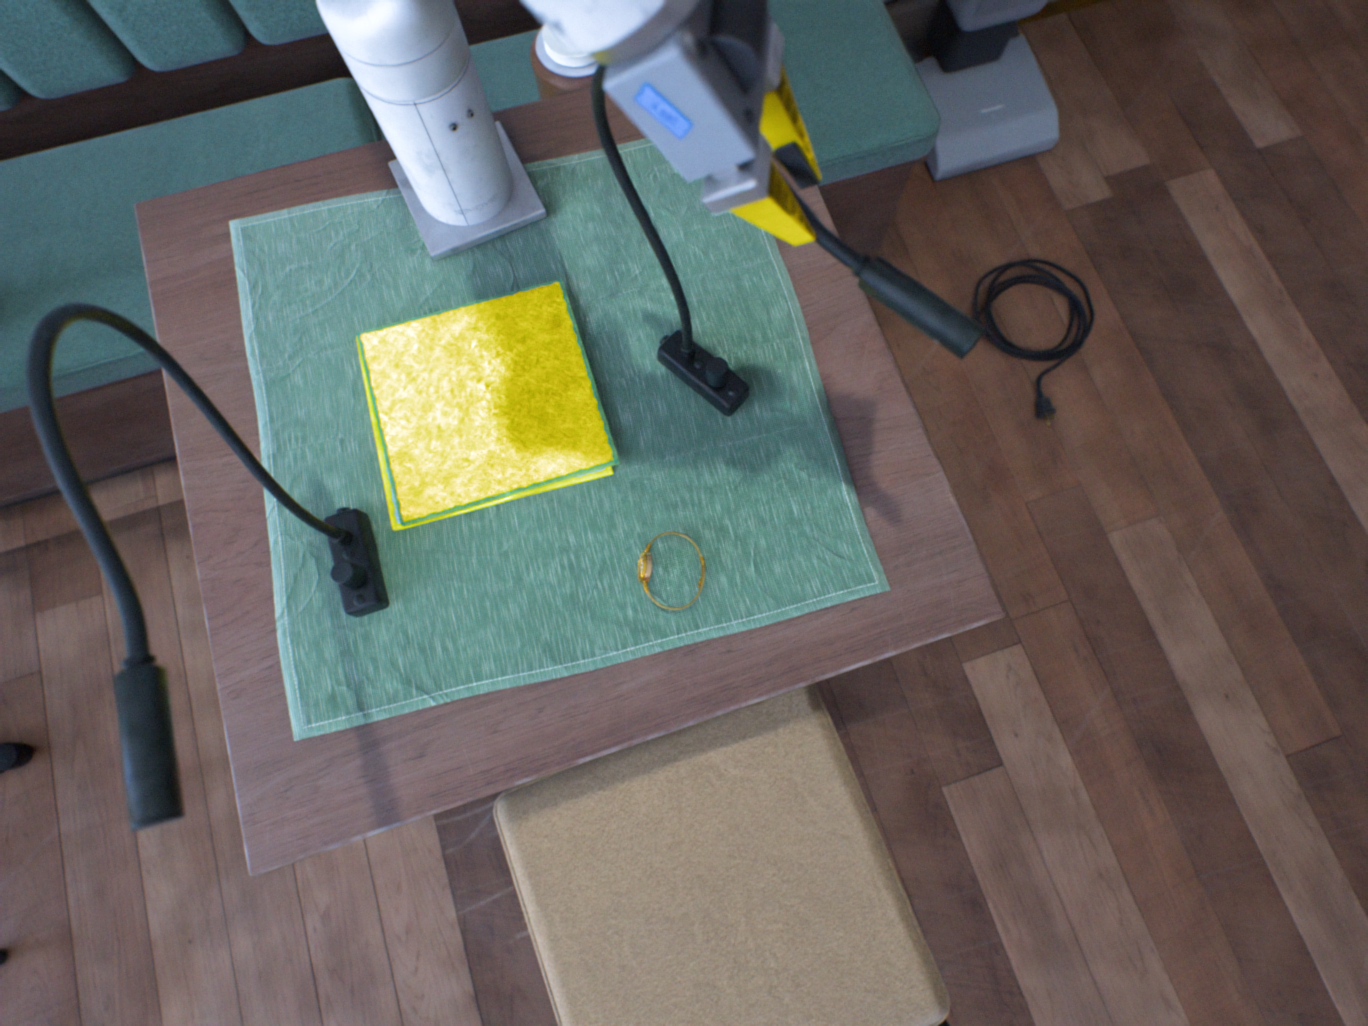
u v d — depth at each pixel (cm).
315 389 64.5
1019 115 156.1
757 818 83.5
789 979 79.4
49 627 133.0
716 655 59.4
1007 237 156.9
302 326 66.0
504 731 57.7
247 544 61.1
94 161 104.1
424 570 60.6
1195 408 147.5
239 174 104.0
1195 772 129.8
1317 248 157.4
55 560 136.1
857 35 111.9
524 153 71.3
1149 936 123.0
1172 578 138.6
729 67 27.8
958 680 133.2
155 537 137.5
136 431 122.5
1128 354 150.3
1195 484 143.5
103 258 100.2
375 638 59.2
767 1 28.2
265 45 110.3
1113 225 158.0
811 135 107.2
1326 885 125.5
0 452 116.2
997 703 132.3
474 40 120.2
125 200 102.6
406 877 123.5
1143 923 123.5
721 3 26.9
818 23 112.4
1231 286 154.7
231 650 58.9
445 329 65.7
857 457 63.9
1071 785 128.9
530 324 66.0
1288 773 130.0
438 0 49.0
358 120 107.0
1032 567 138.7
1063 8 172.6
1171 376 149.2
